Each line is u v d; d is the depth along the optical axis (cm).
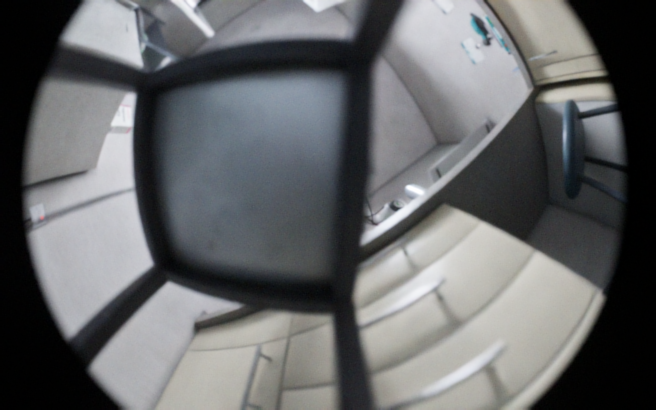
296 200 22.5
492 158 38.5
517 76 59.9
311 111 20.5
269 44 15.8
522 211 42.5
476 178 39.5
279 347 28.2
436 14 84.6
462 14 64.5
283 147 21.2
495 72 77.3
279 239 23.4
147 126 18.5
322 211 22.8
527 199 41.6
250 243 23.6
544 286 7.7
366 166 18.6
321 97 20.2
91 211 28.7
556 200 36.7
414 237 37.6
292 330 32.1
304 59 17.0
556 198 36.5
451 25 81.9
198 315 55.3
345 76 19.0
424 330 17.4
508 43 31.5
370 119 17.7
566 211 29.0
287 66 18.7
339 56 16.3
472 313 14.4
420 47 133.6
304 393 15.2
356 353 13.5
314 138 21.1
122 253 37.7
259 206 22.6
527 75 32.6
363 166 18.6
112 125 36.1
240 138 20.9
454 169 41.7
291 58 16.6
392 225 41.3
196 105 19.8
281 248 23.7
